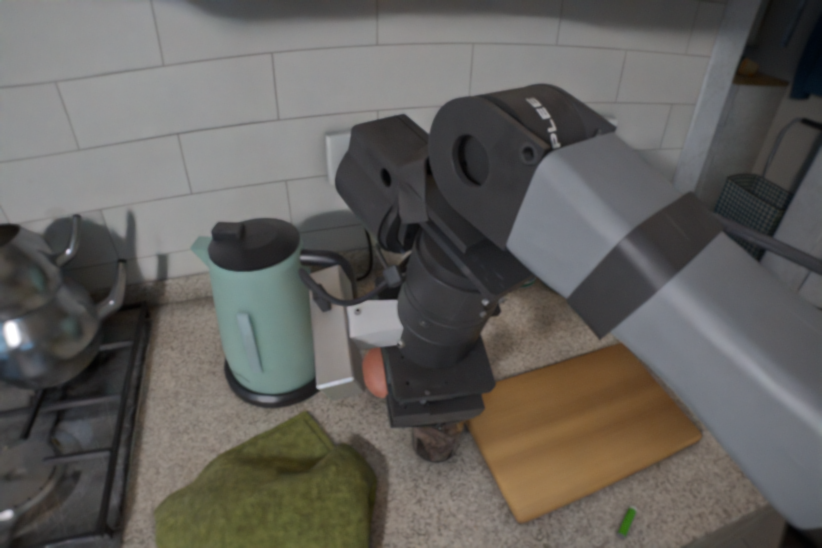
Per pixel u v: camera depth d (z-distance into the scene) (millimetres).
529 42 689
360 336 303
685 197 174
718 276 149
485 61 691
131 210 666
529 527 490
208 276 771
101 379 629
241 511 443
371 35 622
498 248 261
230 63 589
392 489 528
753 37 1851
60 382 574
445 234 260
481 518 500
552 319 772
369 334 304
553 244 179
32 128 549
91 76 538
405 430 596
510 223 198
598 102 790
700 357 142
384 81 669
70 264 682
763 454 132
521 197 187
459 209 222
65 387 609
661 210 163
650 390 629
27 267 504
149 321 735
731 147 1950
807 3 1693
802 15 1717
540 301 809
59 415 572
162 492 504
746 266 157
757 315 140
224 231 531
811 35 1603
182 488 501
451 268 252
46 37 495
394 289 358
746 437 136
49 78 522
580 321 769
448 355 309
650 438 564
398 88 681
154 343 701
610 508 504
